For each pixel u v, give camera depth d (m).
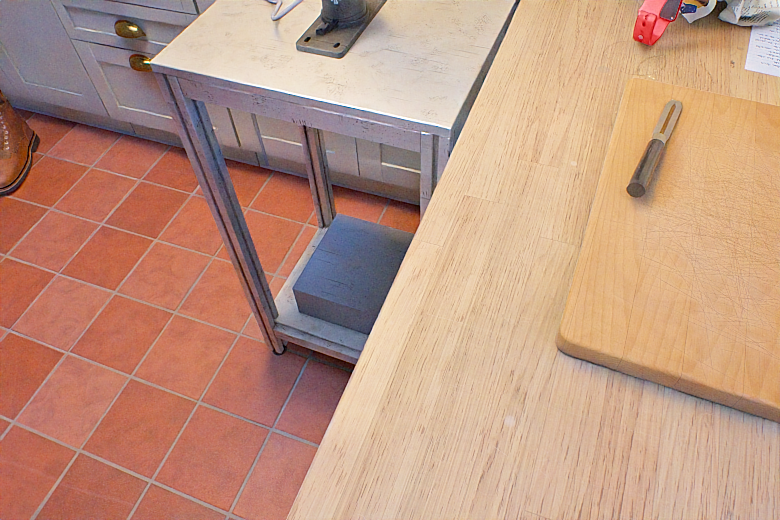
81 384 1.470
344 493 0.398
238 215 1.097
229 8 0.909
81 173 1.960
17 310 1.620
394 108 0.737
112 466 1.338
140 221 1.811
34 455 1.360
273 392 1.435
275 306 1.365
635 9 0.764
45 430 1.397
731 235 0.495
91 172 1.960
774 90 0.649
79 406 1.433
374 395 0.442
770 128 0.577
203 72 0.804
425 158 0.764
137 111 1.846
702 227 0.502
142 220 1.813
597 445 0.412
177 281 1.660
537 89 0.666
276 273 1.665
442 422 0.427
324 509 0.392
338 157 1.672
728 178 0.537
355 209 1.803
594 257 0.487
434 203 0.562
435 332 0.474
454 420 0.427
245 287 1.263
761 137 0.570
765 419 0.418
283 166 1.898
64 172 1.967
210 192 1.032
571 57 0.702
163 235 1.771
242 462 1.331
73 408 1.430
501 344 0.465
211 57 0.826
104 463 1.342
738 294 0.458
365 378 0.451
